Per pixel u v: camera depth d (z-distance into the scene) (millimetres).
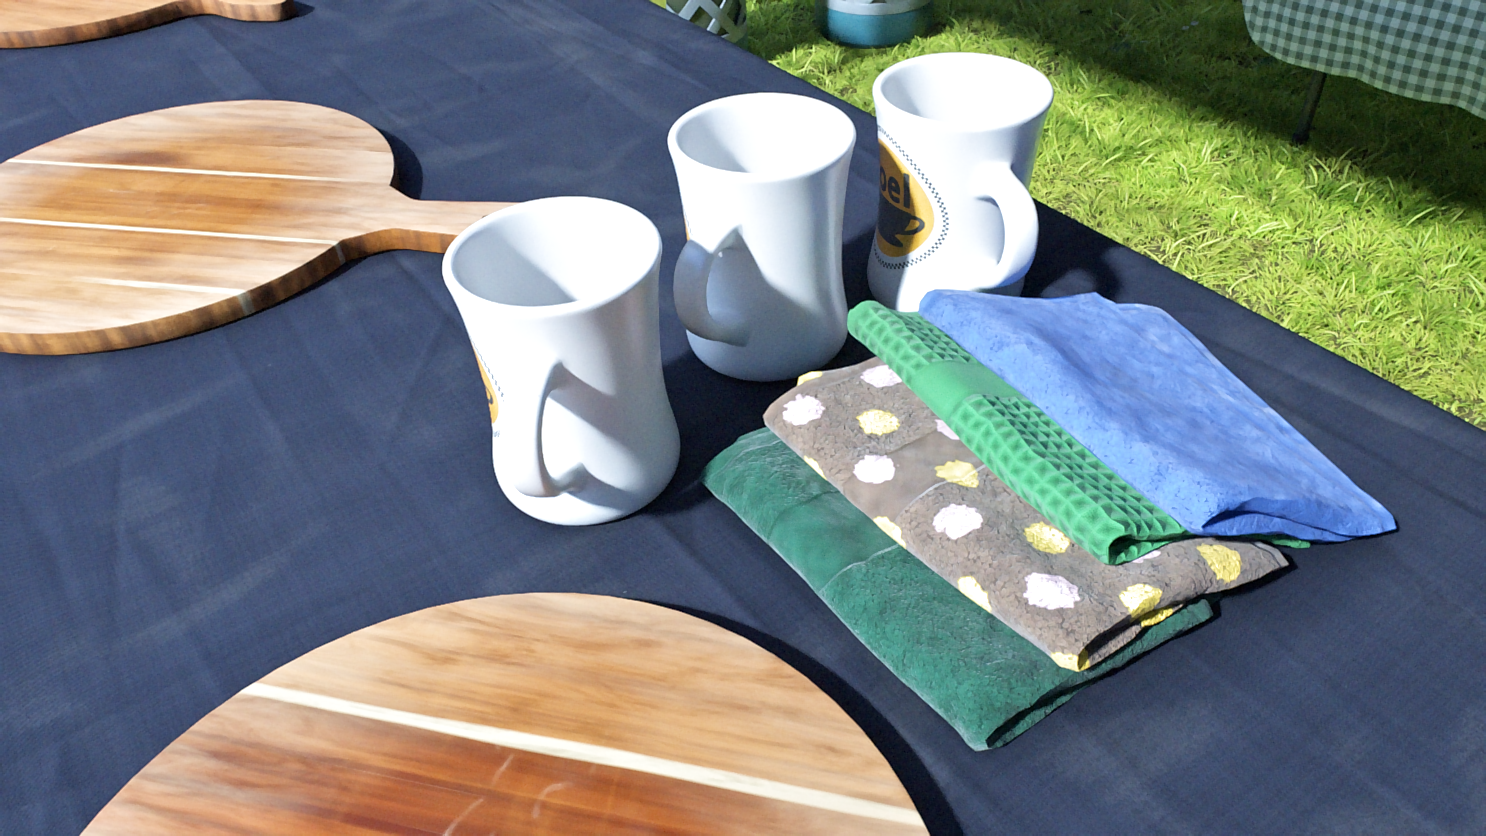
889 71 563
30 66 938
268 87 882
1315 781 381
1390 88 2012
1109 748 394
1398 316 1798
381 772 380
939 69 578
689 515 494
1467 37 1873
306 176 724
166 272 639
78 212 700
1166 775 385
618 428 463
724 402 554
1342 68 2068
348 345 605
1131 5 2846
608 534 487
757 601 454
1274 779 382
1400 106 2369
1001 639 412
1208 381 526
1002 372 480
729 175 486
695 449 527
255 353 603
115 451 544
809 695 397
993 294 580
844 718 389
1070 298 573
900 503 444
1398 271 1901
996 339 487
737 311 539
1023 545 420
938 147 524
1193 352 553
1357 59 2042
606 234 476
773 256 515
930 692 399
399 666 415
